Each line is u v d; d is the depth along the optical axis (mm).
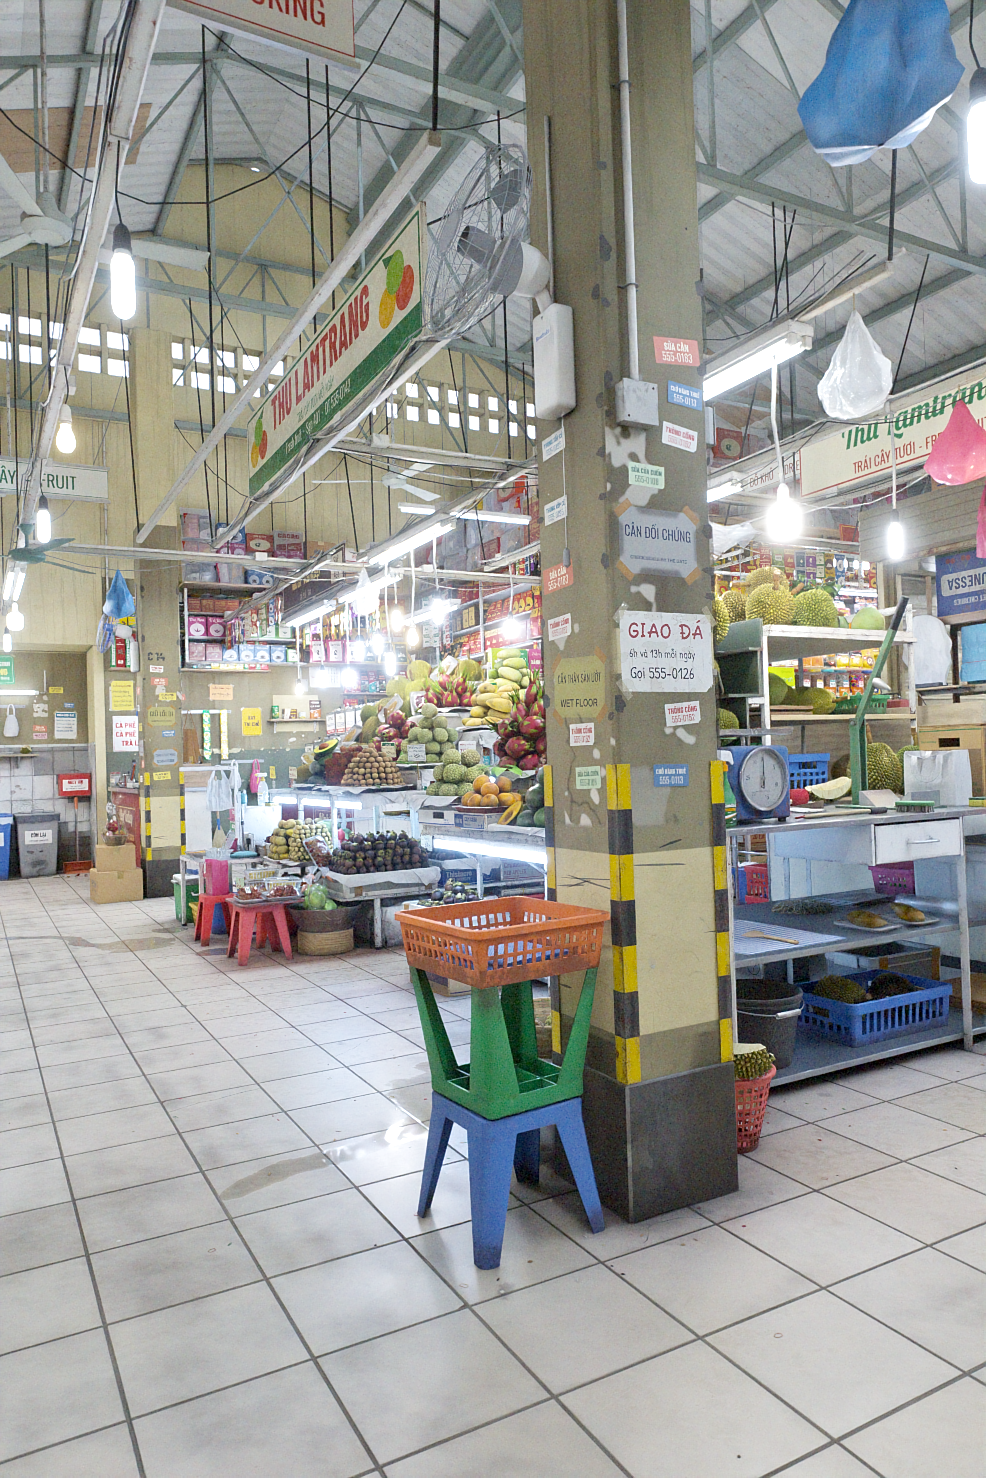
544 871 4136
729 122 7962
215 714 10399
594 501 2191
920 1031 3255
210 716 10373
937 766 3482
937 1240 2002
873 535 6411
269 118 10027
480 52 8436
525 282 2207
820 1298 1805
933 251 7057
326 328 4642
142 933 6079
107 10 6867
